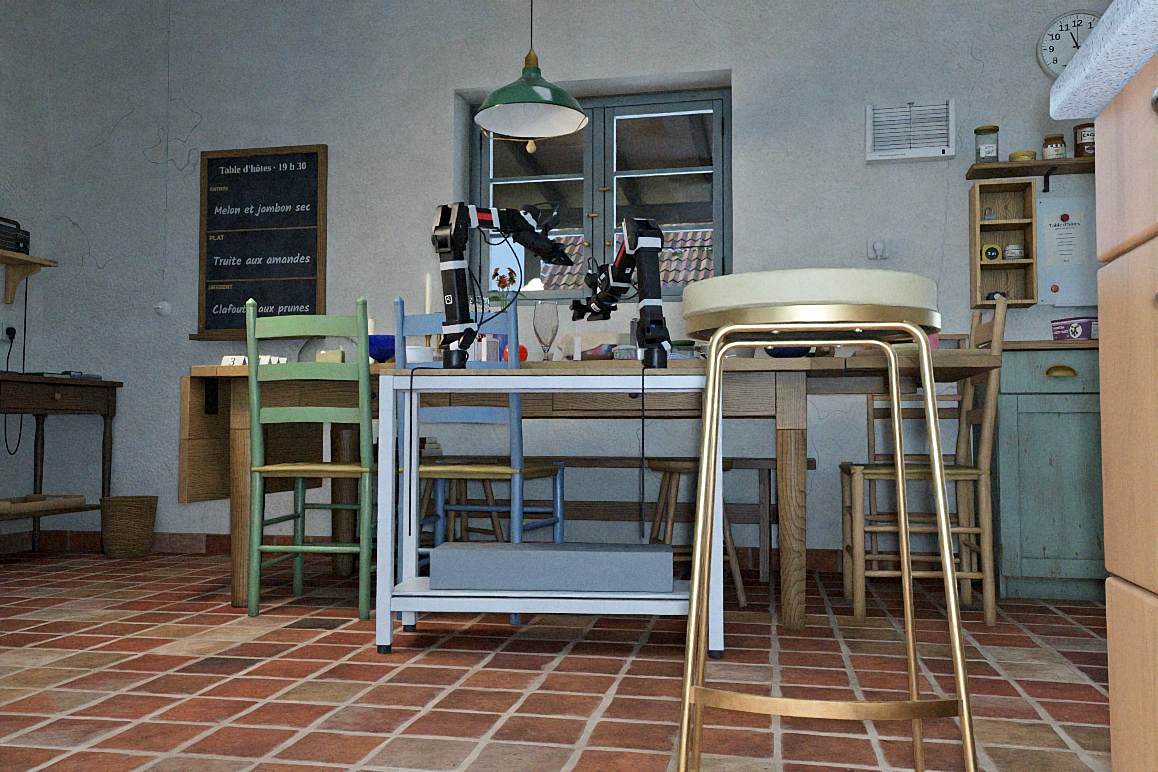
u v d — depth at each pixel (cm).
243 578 317.5
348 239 450.2
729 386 287.1
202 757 173.5
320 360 365.6
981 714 199.9
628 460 383.3
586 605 249.2
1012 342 337.3
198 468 321.3
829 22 409.0
